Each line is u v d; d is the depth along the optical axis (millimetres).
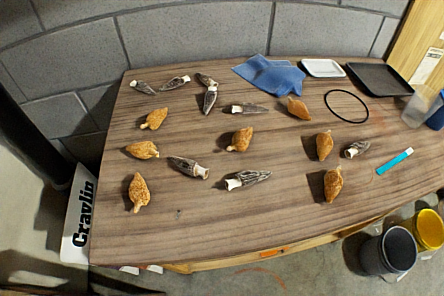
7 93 407
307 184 337
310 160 366
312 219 299
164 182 341
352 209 305
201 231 292
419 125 424
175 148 384
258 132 407
